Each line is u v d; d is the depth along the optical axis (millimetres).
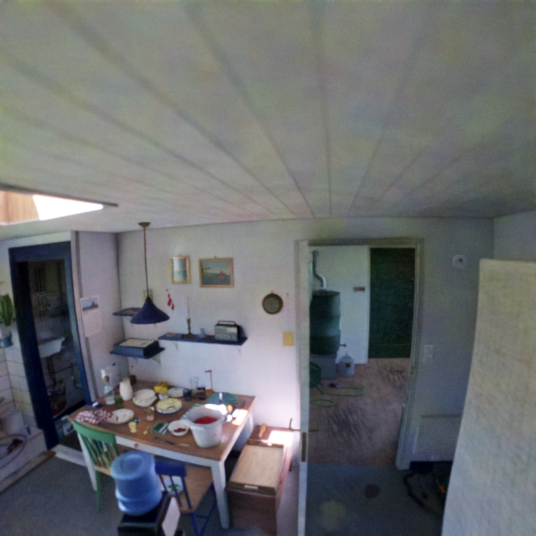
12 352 2284
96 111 381
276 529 1583
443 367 1963
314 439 2710
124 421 1813
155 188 950
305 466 1341
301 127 513
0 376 2267
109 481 1827
